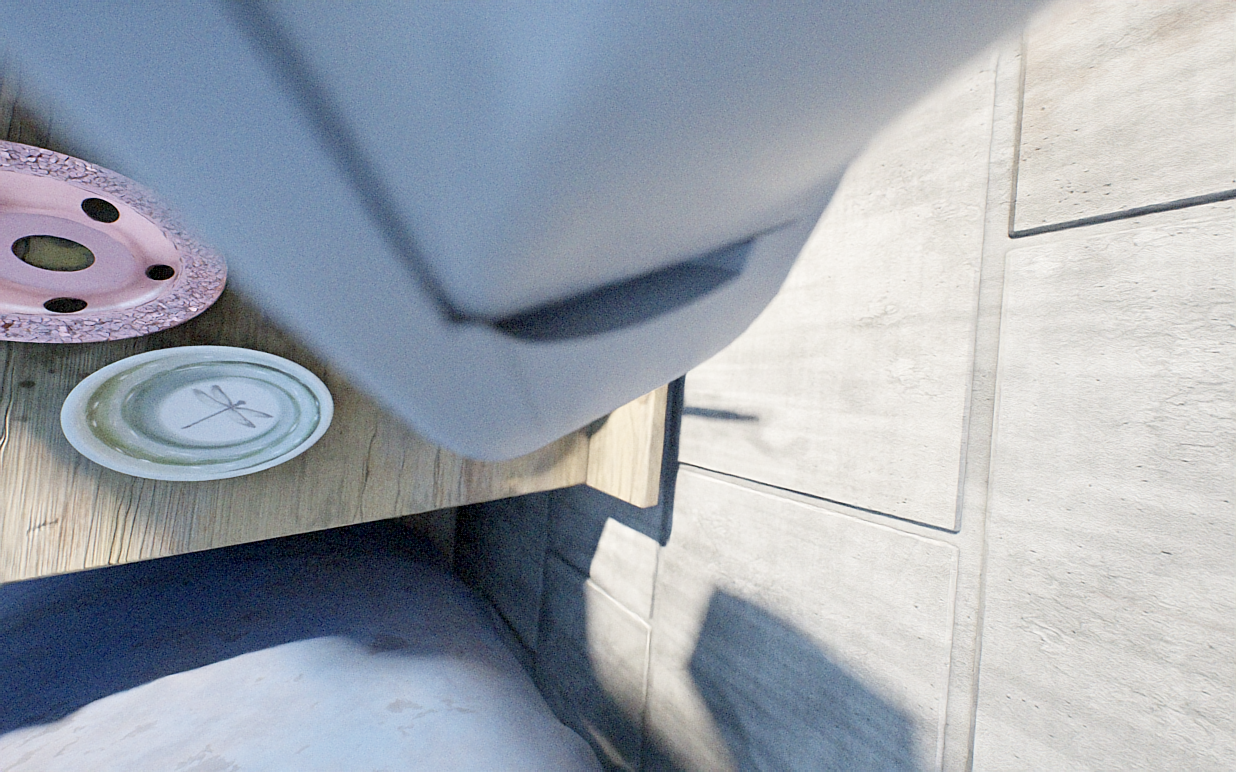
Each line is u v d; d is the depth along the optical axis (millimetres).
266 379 217
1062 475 181
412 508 281
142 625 271
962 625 207
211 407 204
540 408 59
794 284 290
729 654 307
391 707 231
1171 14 167
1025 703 184
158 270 195
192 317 191
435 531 662
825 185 50
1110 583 168
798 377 282
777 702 275
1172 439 159
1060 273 186
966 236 215
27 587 349
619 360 62
